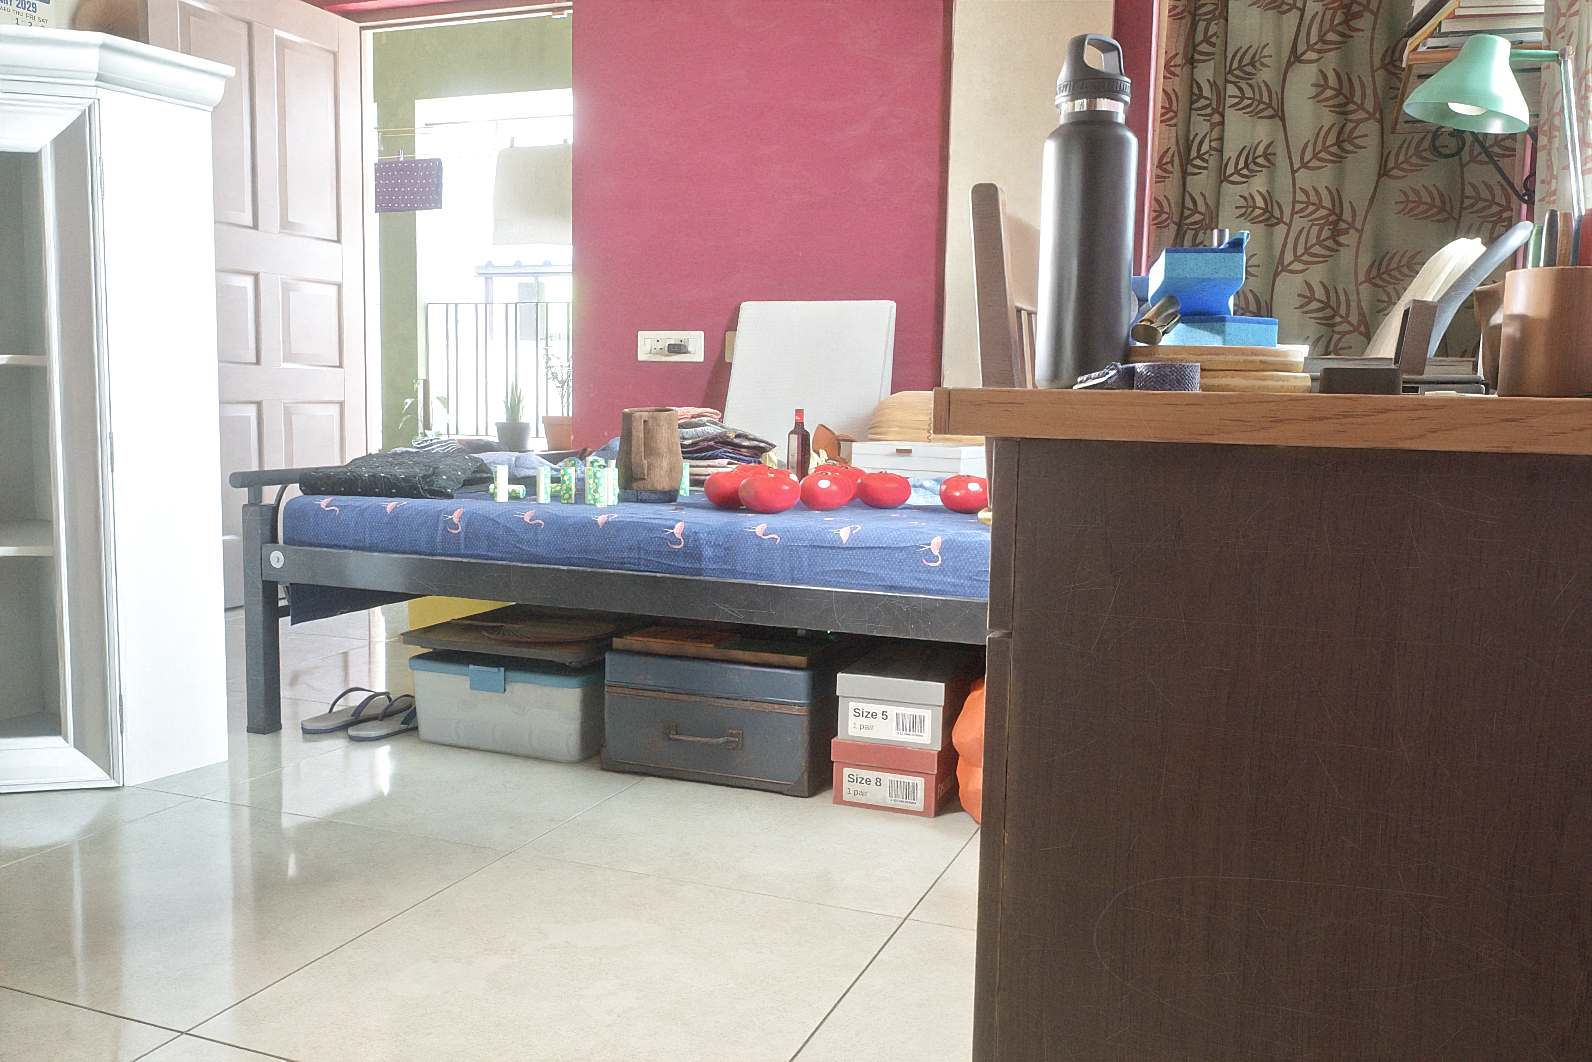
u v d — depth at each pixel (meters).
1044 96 3.380
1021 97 3.401
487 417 5.722
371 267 4.507
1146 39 3.319
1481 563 0.808
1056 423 0.861
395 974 1.515
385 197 5.395
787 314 3.698
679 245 3.845
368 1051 1.339
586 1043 1.365
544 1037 1.375
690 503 2.514
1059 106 1.045
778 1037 1.385
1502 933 0.823
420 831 2.002
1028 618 0.915
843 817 2.109
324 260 4.185
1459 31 2.485
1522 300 1.019
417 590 2.367
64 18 3.704
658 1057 1.339
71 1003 1.430
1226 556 0.863
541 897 1.753
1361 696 0.840
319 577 2.446
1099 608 0.896
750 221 3.756
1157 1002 0.907
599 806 2.139
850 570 2.077
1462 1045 0.838
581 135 3.929
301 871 1.828
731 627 2.405
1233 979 0.886
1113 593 0.892
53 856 1.867
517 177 4.991
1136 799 0.899
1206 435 0.827
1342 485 0.833
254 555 2.499
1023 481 0.907
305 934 1.620
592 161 3.923
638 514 2.256
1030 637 0.916
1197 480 0.865
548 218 4.947
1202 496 0.865
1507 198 3.082
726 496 2.377
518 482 2.800
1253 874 0.875
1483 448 0.771
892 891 1.799
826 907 1.738
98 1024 1.384
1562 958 0.812
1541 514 0.794
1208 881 0.886
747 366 3.705
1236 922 0.882
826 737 2.277
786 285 3.734
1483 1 2.442
